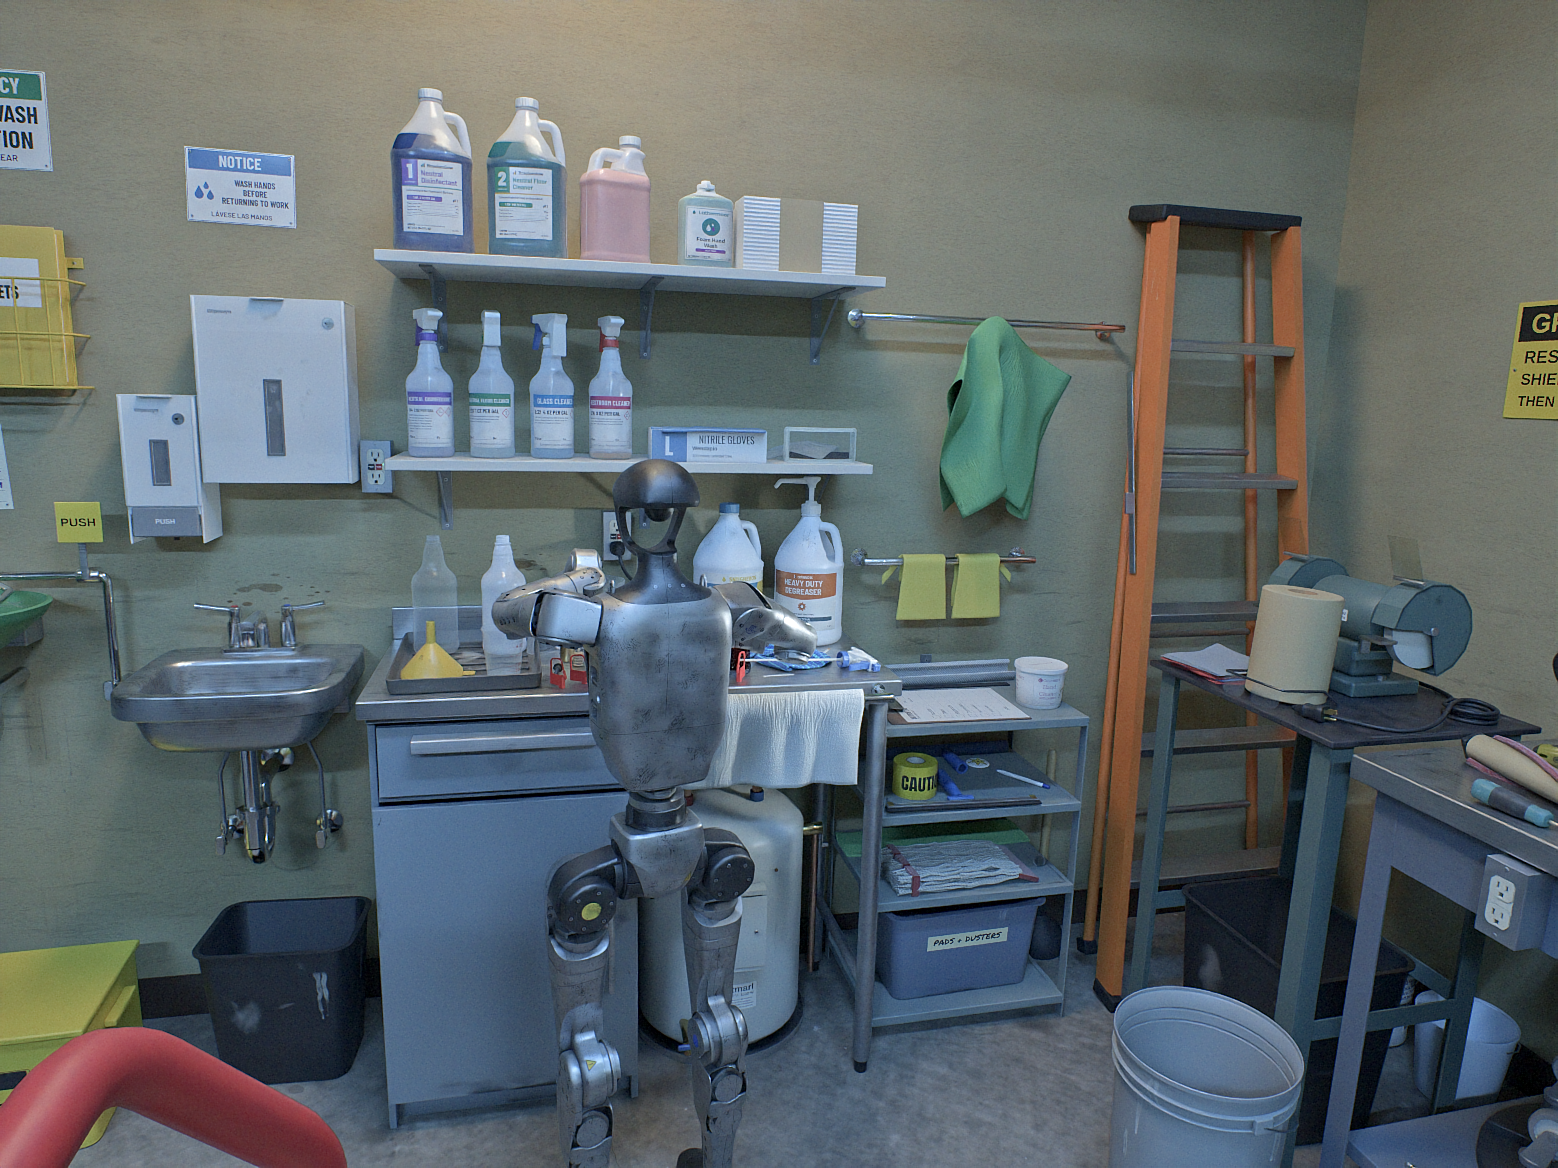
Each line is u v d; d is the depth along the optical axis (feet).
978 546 8.003
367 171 6.497
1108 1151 6.156
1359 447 8.115
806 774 5.945
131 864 6.944
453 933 5.961
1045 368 7.846
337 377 6.339
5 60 5.924
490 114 6.604
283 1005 6.392
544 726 5.866
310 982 6.382
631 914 6.205
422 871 5.848
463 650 6.627
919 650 8.050
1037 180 7.560
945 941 7.307
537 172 5.954
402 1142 6.067
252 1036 6.412
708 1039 5.266
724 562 6.810
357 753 7.168
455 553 7.072
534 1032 6.200
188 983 7.173
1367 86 7.952
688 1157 5.922
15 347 6.032
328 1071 6.561
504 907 6.005
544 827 5.972
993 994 7.457
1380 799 5.063
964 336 7.653
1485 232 6.966
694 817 5.028
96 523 6.250
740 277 6.248
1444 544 7.345
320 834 6.887
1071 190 7.638
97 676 6.673
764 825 6.831
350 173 6.476
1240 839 9.161
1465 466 7.162
